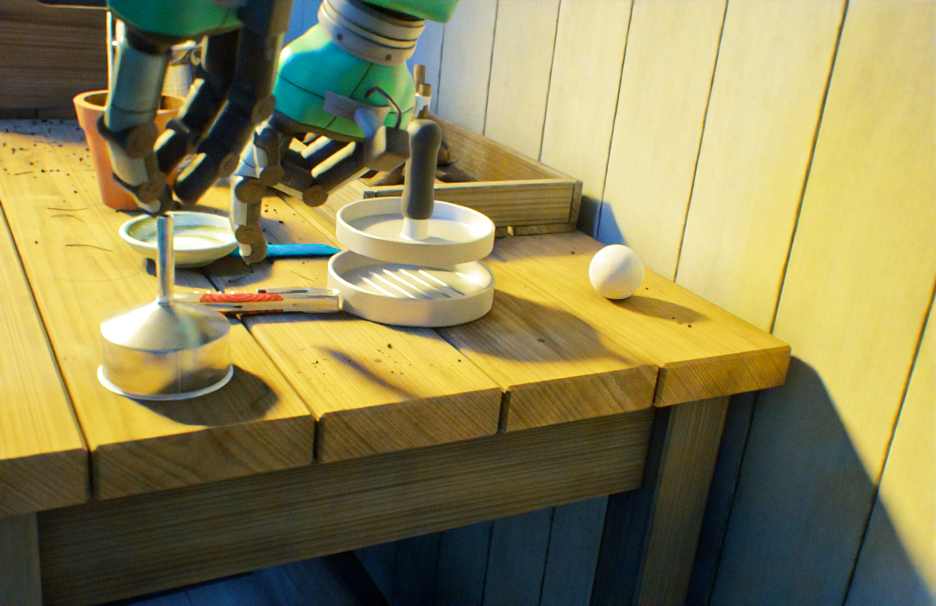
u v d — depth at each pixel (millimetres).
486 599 1249
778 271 773
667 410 767
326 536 677
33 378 589
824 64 716
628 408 696
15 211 868
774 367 750
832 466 745
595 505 1020
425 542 1393
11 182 945
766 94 767
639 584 822
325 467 655
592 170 971
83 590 607
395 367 651
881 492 708
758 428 808
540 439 734
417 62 1275
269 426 569
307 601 1255
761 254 787
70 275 744
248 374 621
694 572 894
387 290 758
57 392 576
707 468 805
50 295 705
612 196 947
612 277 784
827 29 711
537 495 754
